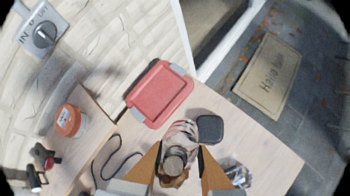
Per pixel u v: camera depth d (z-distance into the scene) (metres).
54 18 0.182
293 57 1.304
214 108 0.486
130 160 0.488
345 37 1.194
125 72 0.472
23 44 0.158
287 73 1.276
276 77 1.291
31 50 0.177
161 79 0.487
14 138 0.241
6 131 0.213
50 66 0.264
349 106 0.992
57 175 0.289
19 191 0.217
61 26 0.202
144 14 0.393
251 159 0.417
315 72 1.220
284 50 1.346
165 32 0.506
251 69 1.364
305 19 1.414
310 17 1.407
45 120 0.317
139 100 0.481
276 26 1.463
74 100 0.337
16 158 0.258
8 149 0.228
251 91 1.308
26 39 0.158
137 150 0.493
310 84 1.205
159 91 0.477
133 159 0.487
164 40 0.525
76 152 0.296
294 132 1.131
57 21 0.190
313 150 1.026
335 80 1.127
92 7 0.269
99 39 0.333
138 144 0.499
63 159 0.298
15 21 0.146
